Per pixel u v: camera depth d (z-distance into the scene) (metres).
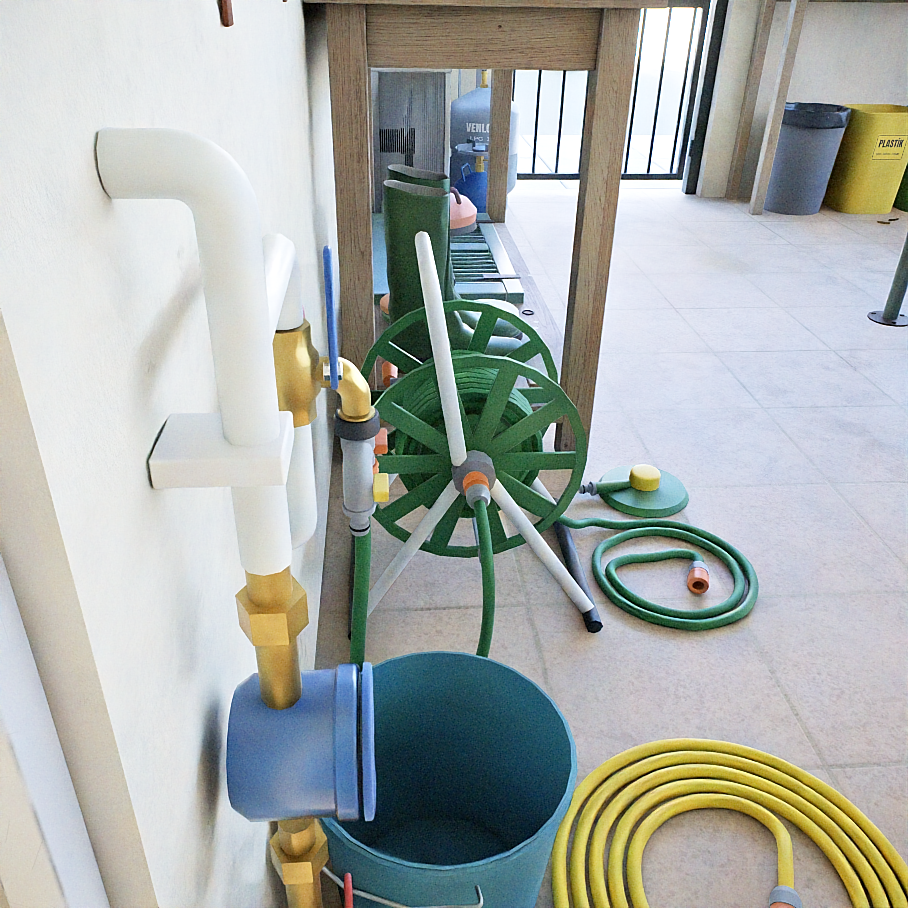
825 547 1.475
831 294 2.647
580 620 1.295
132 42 0.376
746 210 3.569
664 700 1.156
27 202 0.259
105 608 0.320
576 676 1.192
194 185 0.328
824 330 2.378
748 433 1.835
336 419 0.704
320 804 0.476
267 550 0.420
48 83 0.279
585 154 1.435
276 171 0.892
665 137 5.190
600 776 1.029
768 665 1.220
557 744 0.826
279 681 0.468
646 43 10.034
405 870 0.679
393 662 0.880
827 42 3.485
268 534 0.416
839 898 0.916
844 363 2.178
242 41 0.687
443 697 0.914
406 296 1.628
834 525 1.534
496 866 0.685
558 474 1.669
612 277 2.756
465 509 1.235
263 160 0.793
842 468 1.713
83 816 0.350
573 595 1.261
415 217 1.546
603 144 1.400
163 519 0.406
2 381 0.250
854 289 2.693
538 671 1.199
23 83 0.259
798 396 2.002
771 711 1.144
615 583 1.354
